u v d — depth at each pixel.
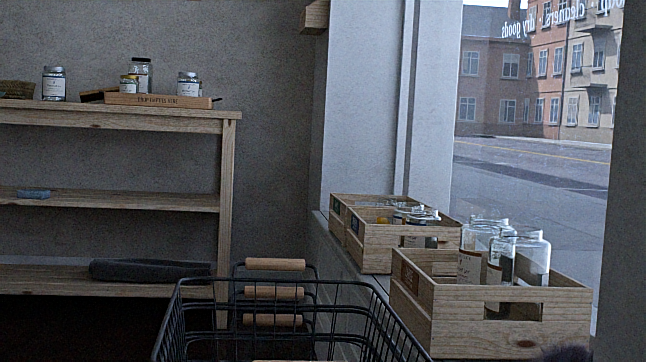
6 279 2.803
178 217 3.160
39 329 2.643
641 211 0.588
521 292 1.108
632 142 0.606
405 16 2.691
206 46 3.106
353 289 1.903
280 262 1.127
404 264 1.276
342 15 2.695
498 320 1.116
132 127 2.673
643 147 0.589
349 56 2.712
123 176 3.117
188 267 2.947
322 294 2.574
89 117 2.652
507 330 1.111
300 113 3.180
